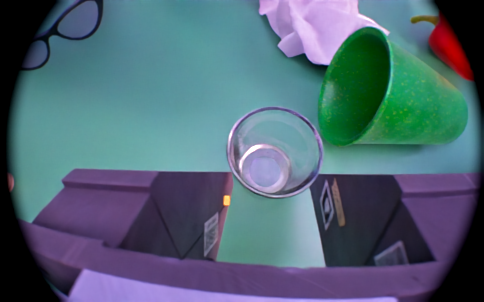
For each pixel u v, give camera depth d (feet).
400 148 0.570
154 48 0.682
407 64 0.358
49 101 0.620
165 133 0.582
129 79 0.641
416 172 0.547
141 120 0.595
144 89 0.629
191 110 0.605
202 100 0.616
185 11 0.741
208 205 0.272
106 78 0.644
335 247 0.247
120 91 0.627
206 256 0.261
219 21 0.721
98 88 0.632
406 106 0.369
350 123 0.575
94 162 0.553
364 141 0.442
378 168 0.551
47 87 0.639
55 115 0.602
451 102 0.403
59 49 0.695
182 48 0.680
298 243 0.492
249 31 0.705
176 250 0.179
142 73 0.648
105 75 0.648
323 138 0.578
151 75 0.645
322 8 0.544
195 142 0.573
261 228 0.503
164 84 0.634
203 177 0.251
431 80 0.380
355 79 0.571
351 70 0.557
